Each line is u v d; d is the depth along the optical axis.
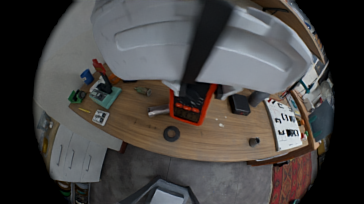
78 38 0.166
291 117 0.252
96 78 0.351
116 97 0.275
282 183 0.502
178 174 0.824
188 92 0.139
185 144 0.214
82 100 0.256
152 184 0.458
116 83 0.324
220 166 0.888
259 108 0.303
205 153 0.203
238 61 0.051
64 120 0.196
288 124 0.242
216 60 0.055
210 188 0.723
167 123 0.244
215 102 0.301
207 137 0.228
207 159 0.193
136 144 0.200
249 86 0.073
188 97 0.141
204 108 0.152
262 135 0.232
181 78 0.075
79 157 0.358
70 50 0.151
